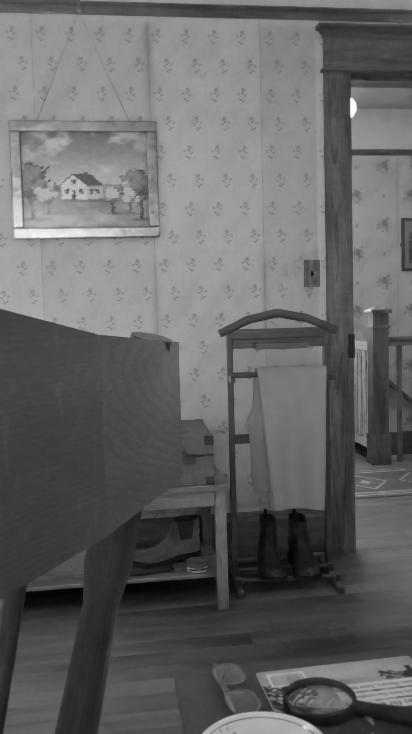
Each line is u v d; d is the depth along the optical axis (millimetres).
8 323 311
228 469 3051
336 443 3084
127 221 2898
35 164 2834
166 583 2846
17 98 2821
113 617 465
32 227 2851
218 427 3031
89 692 468
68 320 2914
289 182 2990
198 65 2904
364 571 2915
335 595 2683
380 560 3034
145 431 408
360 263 5738
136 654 2269
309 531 3100
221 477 2650
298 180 2994
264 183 2976
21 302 2884
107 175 2874
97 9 2823
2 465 310
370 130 5664
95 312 2926
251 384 3035
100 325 2933
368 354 4846
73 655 471
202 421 2855
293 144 2980
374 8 2980
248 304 3007
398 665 914
